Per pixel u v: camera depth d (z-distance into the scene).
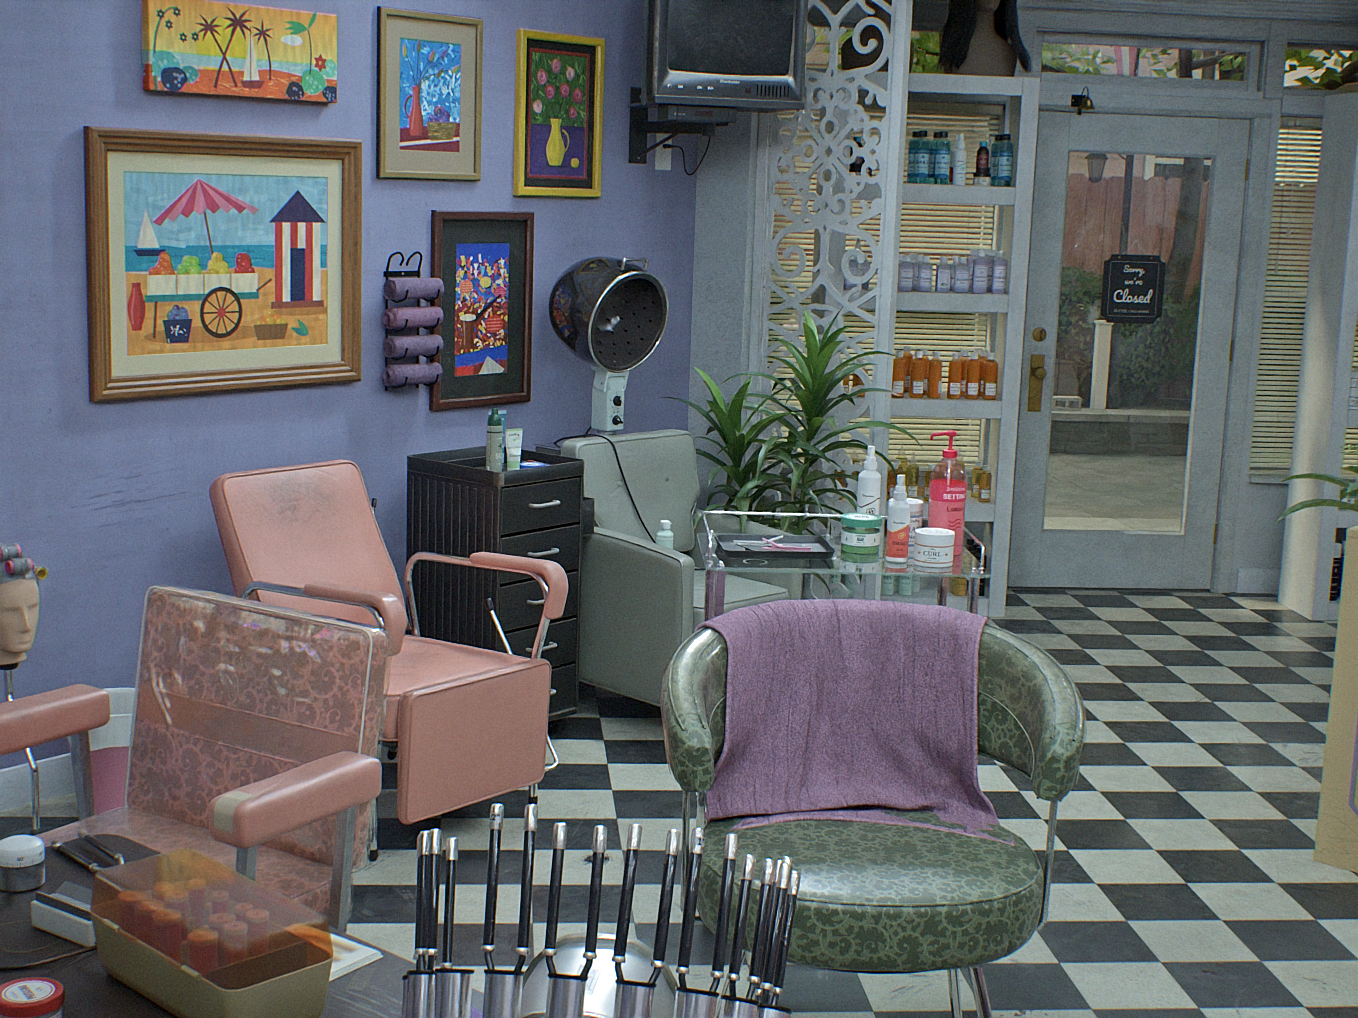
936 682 3.475
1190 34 7.614
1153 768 5.548
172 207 4.998
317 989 2.044
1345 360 7.397
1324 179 7.530
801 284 7.711
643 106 6.185
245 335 5.244
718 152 6.618
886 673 3.499
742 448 6.083
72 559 4.919
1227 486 7.975
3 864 2.402
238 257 5.188
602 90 6.211
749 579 5.947
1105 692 6.380
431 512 5.479
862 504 4.373
